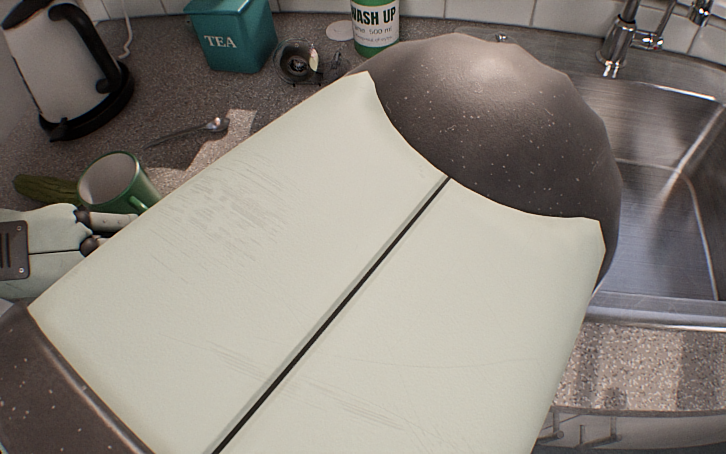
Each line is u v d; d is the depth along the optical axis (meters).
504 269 0.067
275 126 0.076
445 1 0.694
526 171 0.079
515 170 0.078
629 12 0.561
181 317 0.051
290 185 0.067
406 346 0.056
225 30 0.599
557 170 0.081
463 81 0.084
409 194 0.072
